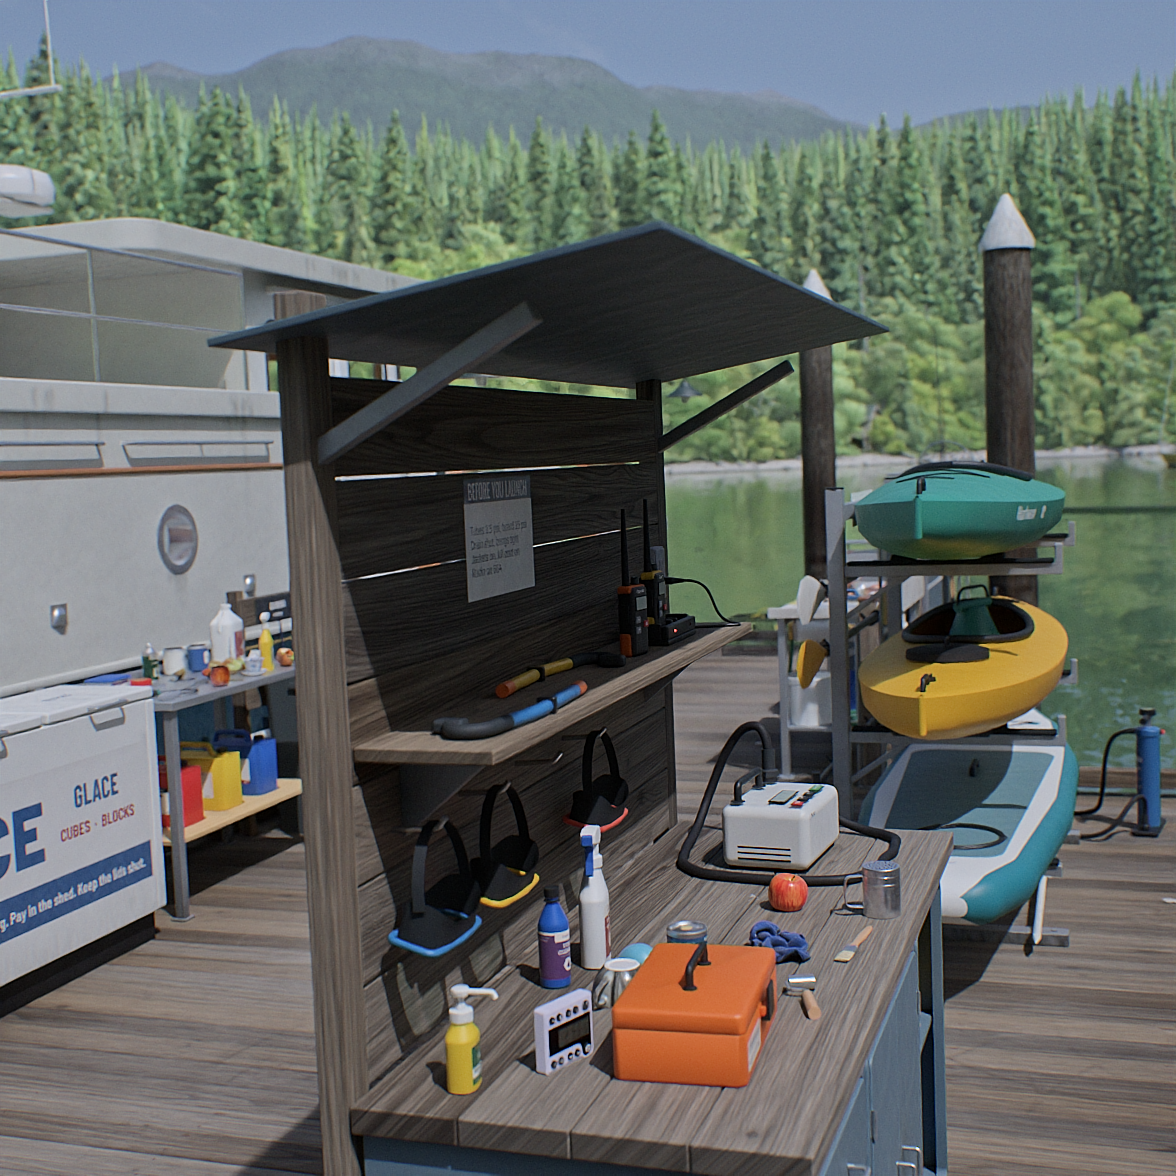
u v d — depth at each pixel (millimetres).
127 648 7371
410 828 2226
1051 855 5180
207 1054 4707
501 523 2646
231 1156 3998
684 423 3519
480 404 2568
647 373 3370
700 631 3344
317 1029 2102
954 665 5216
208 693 6279
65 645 6940
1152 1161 3762
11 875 5099
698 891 3060
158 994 5273
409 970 2287
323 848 2073
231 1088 4440
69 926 5375
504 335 1946
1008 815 5422
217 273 8250
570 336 2526
